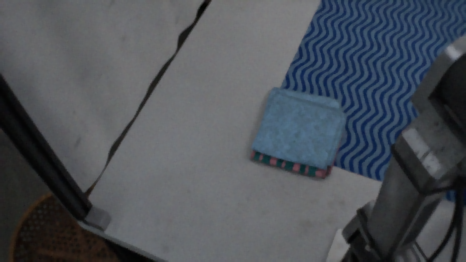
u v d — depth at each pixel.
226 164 0.837
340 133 0.833
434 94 0.395
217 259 0.747
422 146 0.389
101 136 0.831
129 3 0.790
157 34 0.902
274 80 0.925
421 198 0.407
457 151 0.372
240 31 1.001
